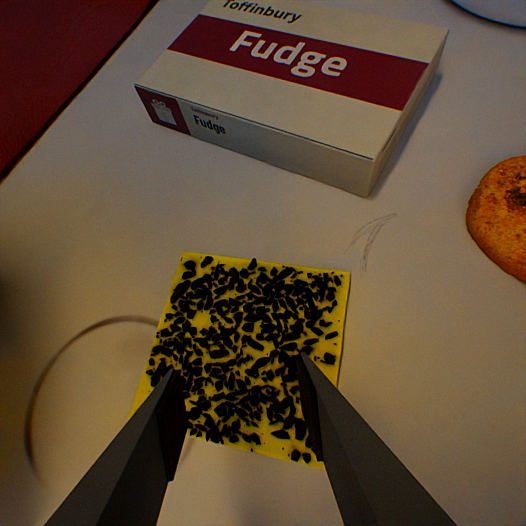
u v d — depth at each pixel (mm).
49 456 197
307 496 171
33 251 257
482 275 203
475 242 211
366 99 224
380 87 226
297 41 256
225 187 256
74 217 265
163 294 228
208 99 245
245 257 230
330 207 236
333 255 221
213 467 182
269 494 174
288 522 168
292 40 258
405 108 218
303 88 236
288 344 192
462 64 271
